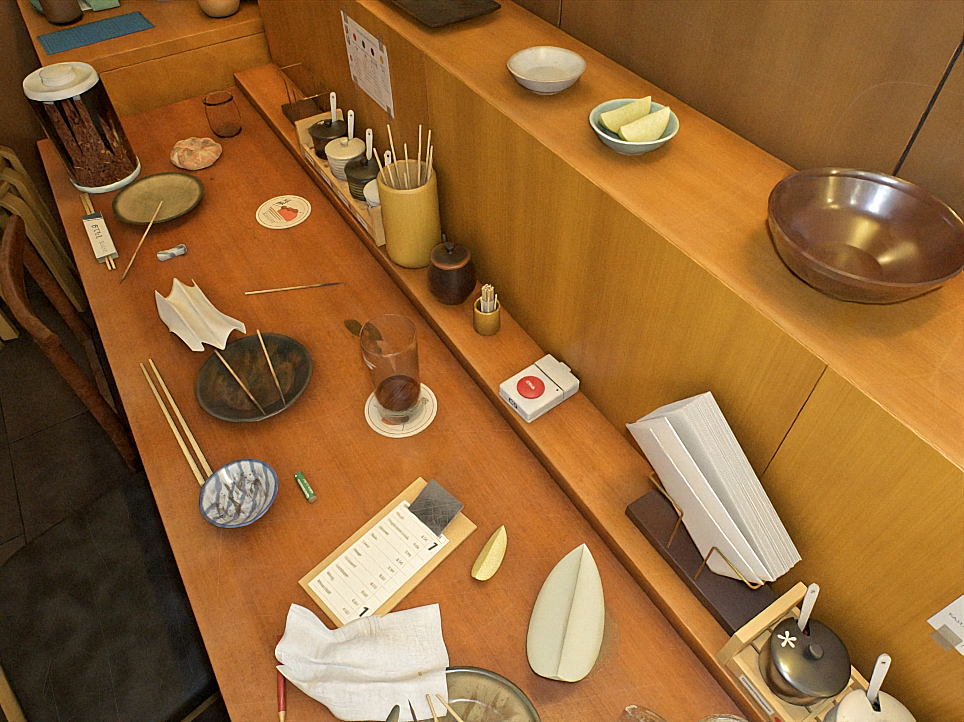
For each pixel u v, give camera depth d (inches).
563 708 24.66
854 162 23.42
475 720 24.08
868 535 20.39
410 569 28.09
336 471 31.50
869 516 20.03
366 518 29.87
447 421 33.40
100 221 43.81
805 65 23.47
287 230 43.68
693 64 27.75
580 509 29.84
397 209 36.08
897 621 20.83
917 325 19.99
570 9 32.86
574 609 24.61
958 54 19.33
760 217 23.54
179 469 31.61
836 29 21.97
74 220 44.59
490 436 32.78
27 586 39.46
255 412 33.15
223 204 45.64
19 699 35.63
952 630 19.00
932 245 20.45
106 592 39.22
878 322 20.08
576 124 27.81
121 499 43.37
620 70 31.04
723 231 23.02
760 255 22.17
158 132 52.04
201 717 50.66
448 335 35.82
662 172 25.43
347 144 43.66
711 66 27.00
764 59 24.78
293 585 27.83
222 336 35.32
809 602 22.69
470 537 29.24
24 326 41.18
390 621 26.74
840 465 20.20
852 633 22.97
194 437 32.83
